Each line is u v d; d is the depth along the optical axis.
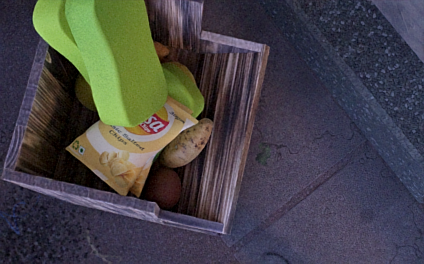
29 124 0.878
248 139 1.030
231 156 1.031
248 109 1.036
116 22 0.854
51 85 0.946
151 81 0.919
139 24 0.890
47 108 0.952
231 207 1.007
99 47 0.848
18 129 0.866
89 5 0.821
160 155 1.074
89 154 0.942
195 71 1.131
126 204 0.853
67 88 1.048
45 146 0.991
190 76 1.069
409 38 1.128
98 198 0.854
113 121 0.897
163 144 0.941
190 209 1.053
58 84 0.984
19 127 0.867
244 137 1.025
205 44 1.078
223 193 1.020
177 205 1.072
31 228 1.311
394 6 1.103
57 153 1.080
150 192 1.031
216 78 1.096
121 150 0.925
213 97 1.089
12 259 1.299
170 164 1.061
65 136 1.102
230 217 1.006
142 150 0.926
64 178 1.090
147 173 0.993
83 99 1.057
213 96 1.089
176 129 0.949
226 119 1.058
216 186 1.033
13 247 1.303
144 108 0.910
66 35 0.848
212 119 1.076
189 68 1.129
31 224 1.312
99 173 0.937
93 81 0.884
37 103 0.894
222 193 1.021
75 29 0.849
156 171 1.053
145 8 0.898
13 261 1.299
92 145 0.940
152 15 0.997
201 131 1.034
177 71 1.016
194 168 1.071
